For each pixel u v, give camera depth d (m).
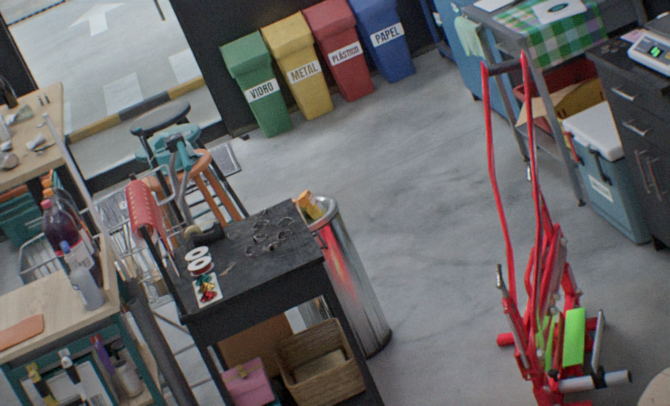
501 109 6.298
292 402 4.372
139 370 4.078
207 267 4.231
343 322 4.092
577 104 5.508
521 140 5.895
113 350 4.232
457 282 5.132
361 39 7.937
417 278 5.299
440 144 6.551
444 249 5.445
